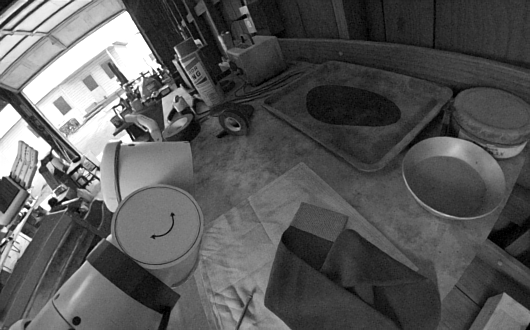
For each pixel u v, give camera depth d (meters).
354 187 0.286
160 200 0.164
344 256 0.211
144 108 2.027
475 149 0.213
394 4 0.399
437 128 0.293
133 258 0.124
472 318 0.330
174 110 0.838
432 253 0.180
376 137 0.332
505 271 0.340
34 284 0.616
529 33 0.192
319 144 0.381
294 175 0.348
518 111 0.187
